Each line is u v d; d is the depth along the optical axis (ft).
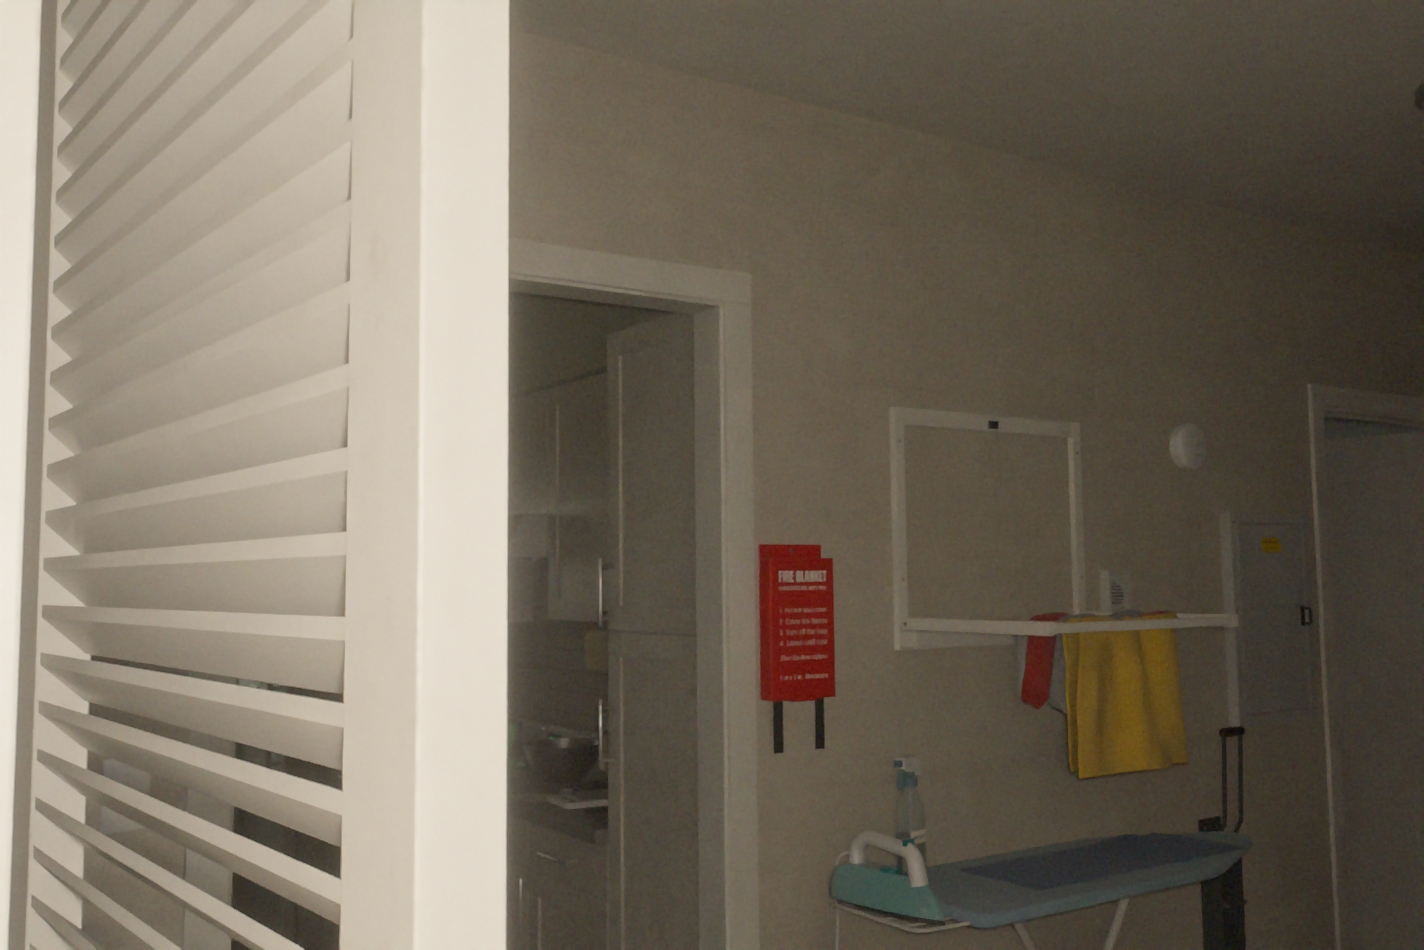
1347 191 11.914
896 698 9.592
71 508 2.192
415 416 1.161
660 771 9.804
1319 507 12.821
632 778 10.148
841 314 9.575
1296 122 10.071
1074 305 11.057
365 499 1.238
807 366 9.356
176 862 6.731
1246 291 12.488
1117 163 11.021
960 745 9.919
